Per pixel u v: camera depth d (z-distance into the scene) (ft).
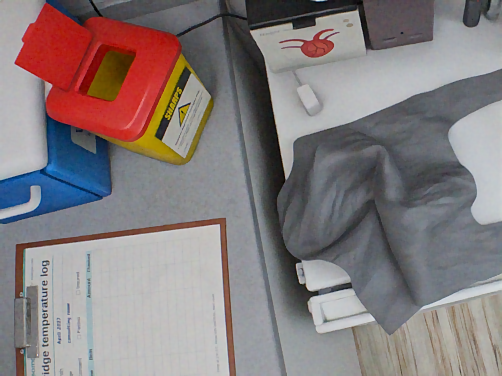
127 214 2.362
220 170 2.415
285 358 2.483
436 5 2.849
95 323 2.228
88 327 2.223
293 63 2.686
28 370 2.171
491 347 5.073
